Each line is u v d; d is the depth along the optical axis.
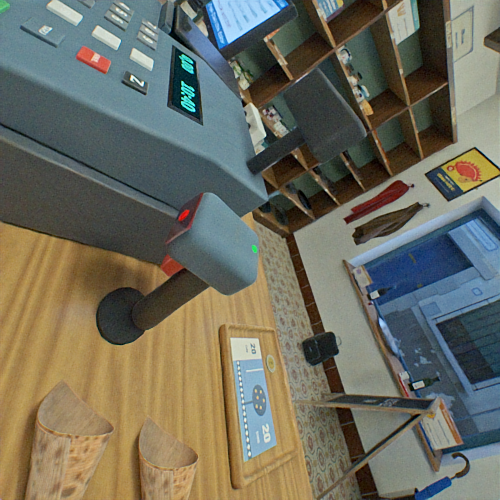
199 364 0.331
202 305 0.387
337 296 2.738
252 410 0.353
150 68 0.277
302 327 2.562
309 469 1.661
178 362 0.309
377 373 2.254
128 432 0.235
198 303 0.383
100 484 0.204
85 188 0.232
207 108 0.317
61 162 0.211
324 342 2.299
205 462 0.276
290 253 3.284
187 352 0.326
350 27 1.687
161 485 0.211
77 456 0.176
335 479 1.813
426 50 2.131
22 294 0.224
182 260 0.201
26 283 0.231
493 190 2.429
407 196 2.836
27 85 0.172
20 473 0.175
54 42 0.198
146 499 0.209
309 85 0.324
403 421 2.027
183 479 0.220
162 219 0.288
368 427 2.121
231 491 0.283
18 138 0.192
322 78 0.317
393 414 2.077
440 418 1.981
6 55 0.165
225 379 0.344
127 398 0.248
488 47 2.304
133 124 0.210
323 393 2.204
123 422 0.236
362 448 2.074
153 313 0.262
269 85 1.895
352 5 1.798
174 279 0.253
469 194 2.521
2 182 0.208
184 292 0.246
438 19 1.753
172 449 0.252
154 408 0.263
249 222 0.664
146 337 0.294
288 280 2.856
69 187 0.227
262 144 2.223
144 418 0.251
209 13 0.889
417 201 2.754
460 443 1.852
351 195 3.074
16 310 0.216
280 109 2.306
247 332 0.429
